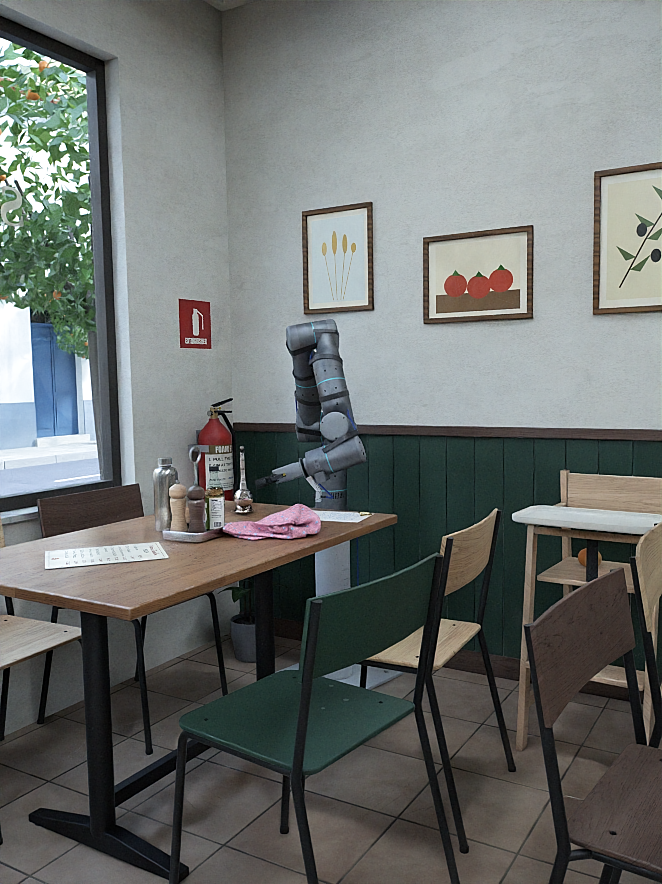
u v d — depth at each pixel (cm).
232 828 212.6
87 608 164.3
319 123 336.6
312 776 239.6
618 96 275.2
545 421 298.0
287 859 198.4
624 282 278.9
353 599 150.7
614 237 279.4
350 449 262.0
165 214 330.5
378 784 234.2
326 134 335.3
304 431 305.5
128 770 245.3
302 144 341.8
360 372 336.7
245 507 264.9
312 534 225.5
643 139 272.3
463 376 313.1
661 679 283.5
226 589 345.7
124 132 309.4
